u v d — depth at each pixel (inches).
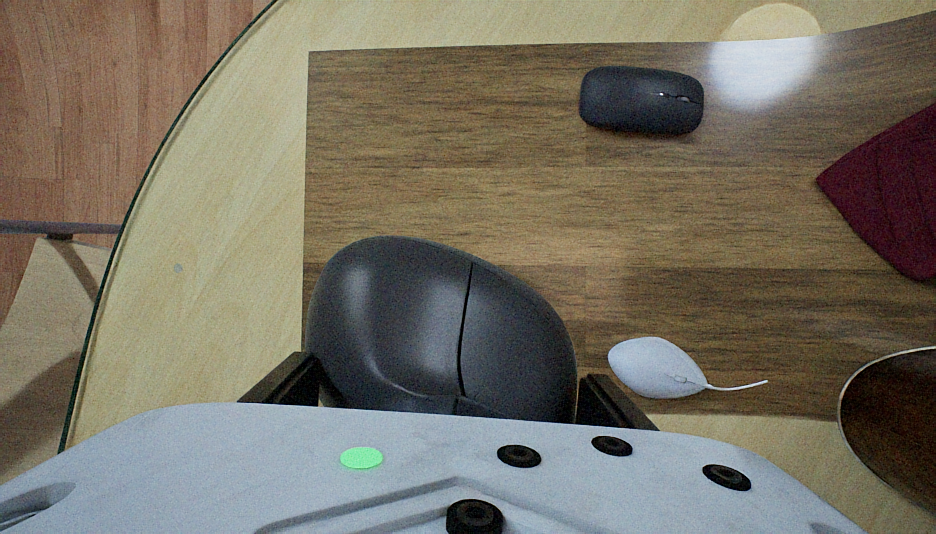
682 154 17.05
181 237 19.12
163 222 19.21
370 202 18.06
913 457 14.04
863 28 16.62
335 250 18.14
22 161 52.36
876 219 16.02
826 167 16.57
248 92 19.01
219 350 18.84
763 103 16.82
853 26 16.98
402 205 17.95
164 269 19.15
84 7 52.16
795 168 16.66
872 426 15.02
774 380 16.54
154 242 19.22
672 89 16.32
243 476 2.02
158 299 19.14
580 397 5.46
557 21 17.94
